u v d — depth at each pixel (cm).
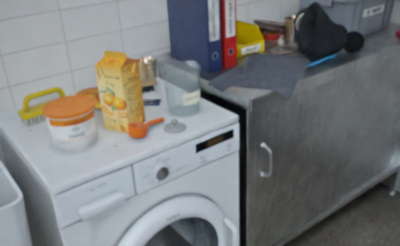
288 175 162.5
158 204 125.3
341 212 219.6
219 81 143.2
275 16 210.5
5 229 95.4
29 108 134.6
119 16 160.1
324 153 173.1
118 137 122.6
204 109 137.2
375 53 164.7
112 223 116.0
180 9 155.7
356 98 178.2
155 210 121.5
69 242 109.5
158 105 141.6
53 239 118.7
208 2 141.6
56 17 146.0
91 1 151.5
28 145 120.9
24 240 100.1
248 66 151.6
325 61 158.4
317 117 161.5
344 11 174.4
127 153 114.1
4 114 141.3
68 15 148.2
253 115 138.1
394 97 198.3
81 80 159.2
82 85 160.1
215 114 133.4
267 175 149.5
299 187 170.1
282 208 167.6
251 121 138.5
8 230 96.0
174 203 124.1
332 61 158.0
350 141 187.0
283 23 205.2
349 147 188.3
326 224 211.9
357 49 162.6
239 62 162.2
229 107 143.3
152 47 173.2
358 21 179.4
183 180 127.1
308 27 164.5
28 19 140.6
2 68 140.8
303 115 155.6
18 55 142.5
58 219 105.7
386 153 212.8
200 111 135.9
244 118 138.2
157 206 122.9
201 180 131.9
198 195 134.5
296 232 179.2
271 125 146.2
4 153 145.0
